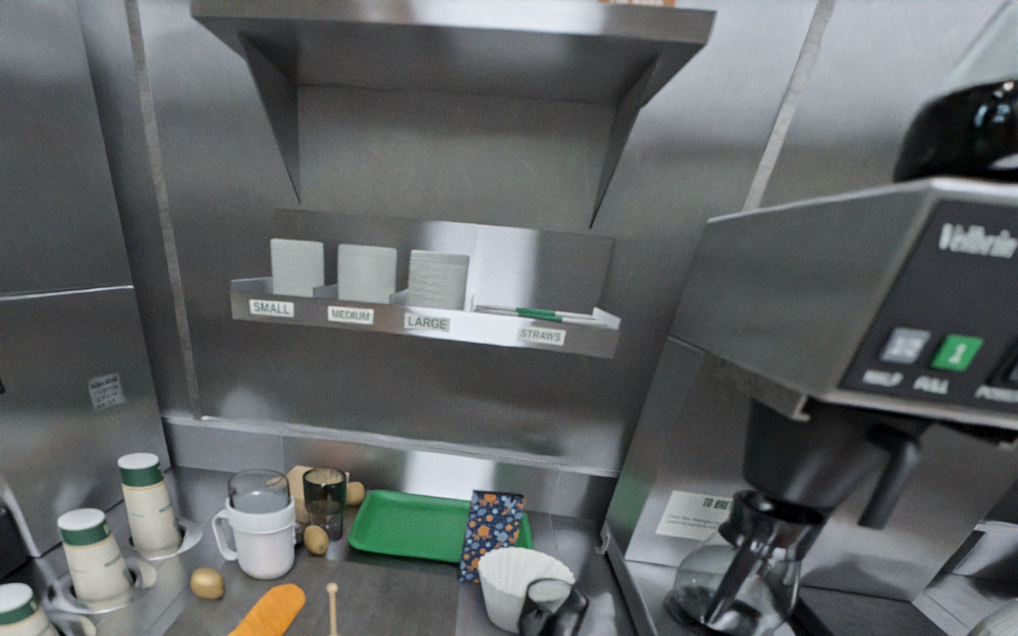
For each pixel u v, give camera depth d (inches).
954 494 28.53
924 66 25.20
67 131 28.33
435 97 29.14
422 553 33.91
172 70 30.10
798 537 23.03
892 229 14.01
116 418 36.73
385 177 31.85
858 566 32.15
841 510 30.20
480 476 41.67
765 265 20.50
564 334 27.64
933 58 24.98
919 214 13.20
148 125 31.89
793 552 23.65
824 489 21.10
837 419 19.00
